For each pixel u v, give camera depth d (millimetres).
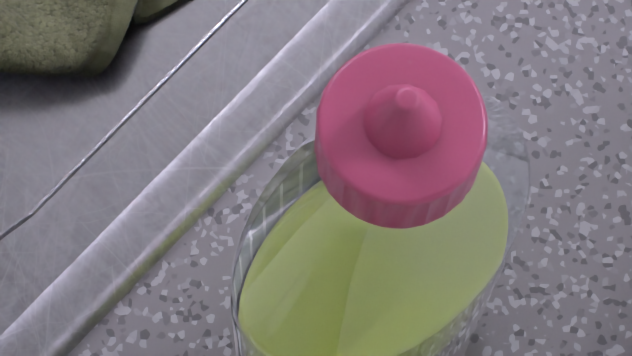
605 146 547
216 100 547
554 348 527
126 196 537
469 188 336
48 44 712
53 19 721
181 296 530
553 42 558
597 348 528
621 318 531
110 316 528
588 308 531
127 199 537
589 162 546
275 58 552
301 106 548
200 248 535
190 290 531
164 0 739
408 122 316
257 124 543
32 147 723
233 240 536
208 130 544
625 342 528
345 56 552
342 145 324
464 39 558
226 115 545
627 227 539
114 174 539
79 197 537
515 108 551
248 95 547
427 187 322
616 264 536
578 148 547
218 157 540
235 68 550
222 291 531
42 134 725
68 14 721
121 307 529
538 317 530
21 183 718
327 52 551
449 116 326
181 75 549
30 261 530
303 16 556
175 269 533
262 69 551
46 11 723
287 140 546
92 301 525
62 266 530
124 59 736
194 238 536
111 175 539
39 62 709
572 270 535
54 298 526
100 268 528
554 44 558
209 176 538
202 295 530
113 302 528
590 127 549
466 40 557
